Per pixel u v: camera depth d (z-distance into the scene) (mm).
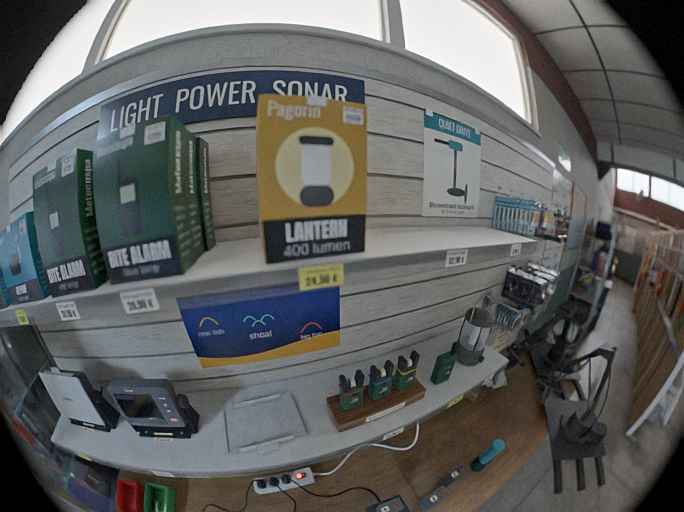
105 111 177
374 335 643
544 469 778
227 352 483
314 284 266
